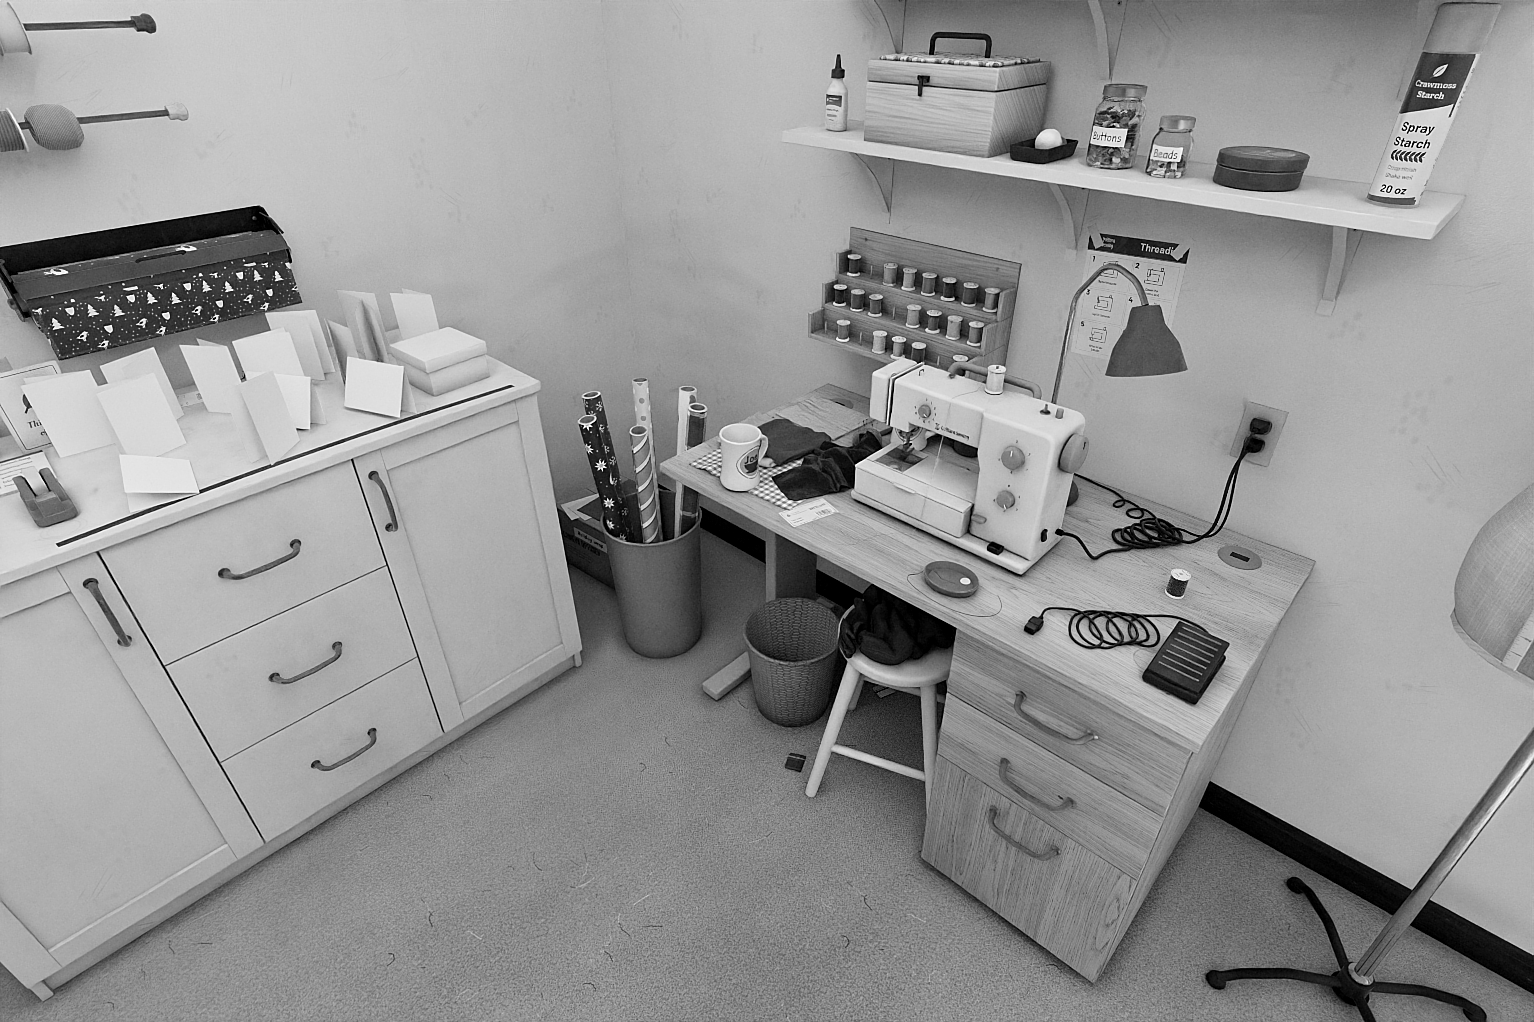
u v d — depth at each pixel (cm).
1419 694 152.4
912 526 163.1
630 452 296.0
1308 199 117.3
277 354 171.6
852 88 181.6
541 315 247.3
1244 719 179.4
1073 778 139.5
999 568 151.4
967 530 155.5
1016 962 165.1
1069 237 160.0
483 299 231.4
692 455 187.6
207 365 166.9
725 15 197.1
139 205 167.7
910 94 149.7
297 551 157.1
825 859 184.5
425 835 189.9
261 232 177.6
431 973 163.5
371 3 184.4
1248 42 129.8
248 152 178.0
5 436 165.9
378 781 200.4
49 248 159.8
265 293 178.9
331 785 187.0
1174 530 160.9
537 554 207.4
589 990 160.7
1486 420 128.8
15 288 154.6
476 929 171.1
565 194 237.9
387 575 177.3
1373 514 145.3
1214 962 165.0
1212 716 121.0
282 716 171.6
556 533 208.4
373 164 197.2
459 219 217.7
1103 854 142.1
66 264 162.8
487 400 177.9
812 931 170.5
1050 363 176.2
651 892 177.9
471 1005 158.4
